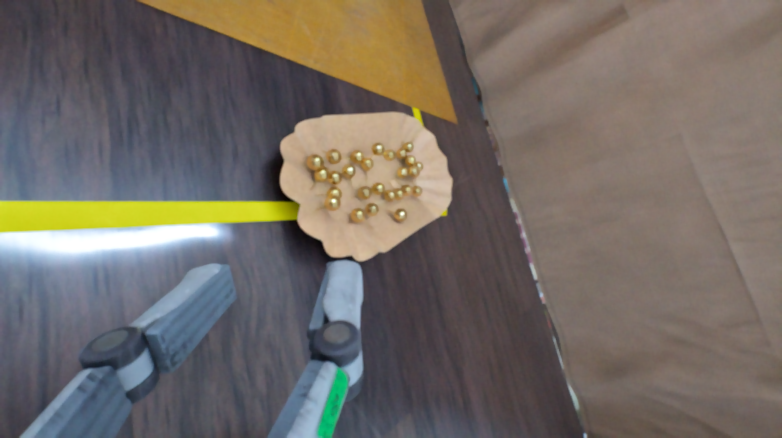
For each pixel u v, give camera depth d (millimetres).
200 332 91
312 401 57
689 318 374
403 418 214
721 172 349
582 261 445
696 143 363
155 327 77
